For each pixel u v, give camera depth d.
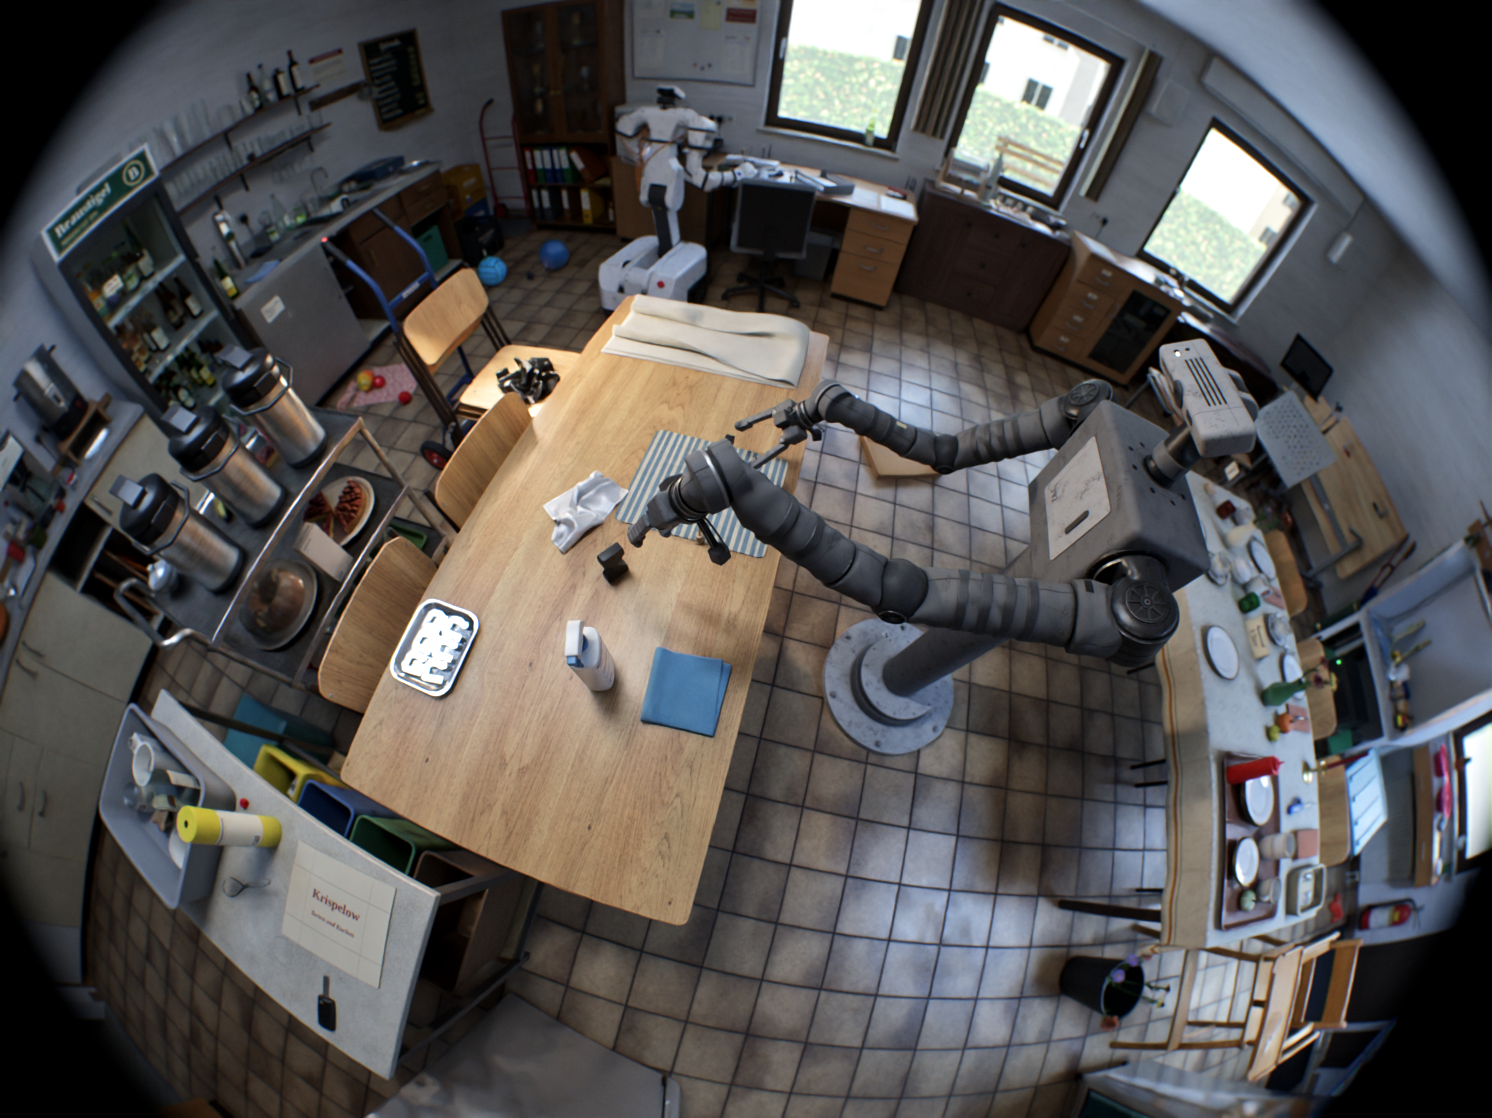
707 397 1.347
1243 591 1.196
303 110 1.417
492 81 2.441
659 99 1.770
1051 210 2.513
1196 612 1.127
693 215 2.965
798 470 1.233
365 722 0.810
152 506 0.553
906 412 2.497
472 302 1.517
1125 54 1.364
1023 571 0.864
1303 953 0.526
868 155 2.644
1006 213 2.447
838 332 2.835
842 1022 1.113
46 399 0.589
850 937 1.264
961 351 2.902
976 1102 0.918
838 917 1.297
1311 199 1.315
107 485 0.965
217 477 0.725
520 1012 0.969
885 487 2.200
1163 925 0.794
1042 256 2.571
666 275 2.361
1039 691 1.739
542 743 0.843
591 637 0.779
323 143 1.701
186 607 0.760
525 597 0.990
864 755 1.579
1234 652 1.045
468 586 0.989
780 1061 1.037
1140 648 0.496
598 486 1.134
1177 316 2.301
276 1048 0.705
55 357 0.644
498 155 3.048
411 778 0.772
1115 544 0.556
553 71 2.189
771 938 1.255
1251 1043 0.478
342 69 1.461
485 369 1.659
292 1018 0.808
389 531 0.954
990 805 1.502
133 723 0.514
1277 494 2.535
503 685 0.890
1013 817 1.479
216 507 0.873
